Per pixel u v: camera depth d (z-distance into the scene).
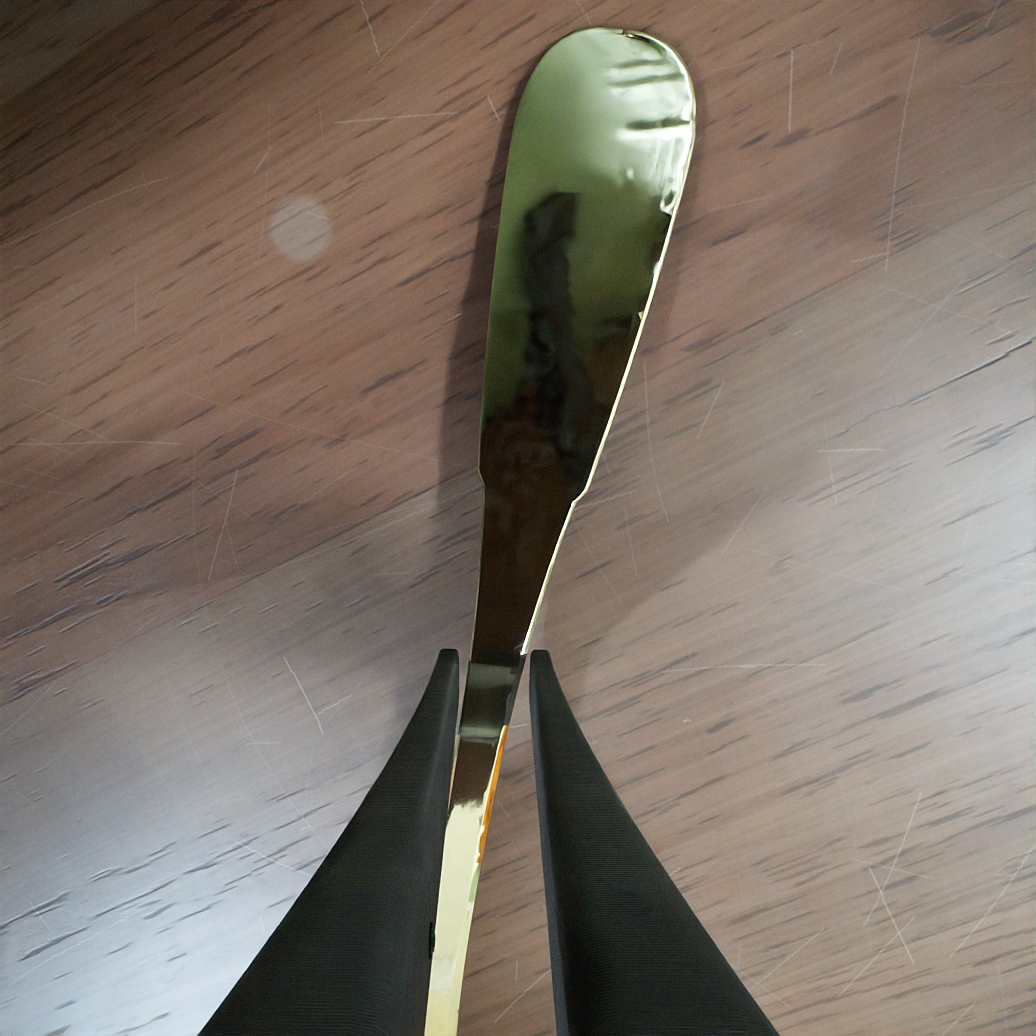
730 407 0.173
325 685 0.193
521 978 0.195
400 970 0.078
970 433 0.167
